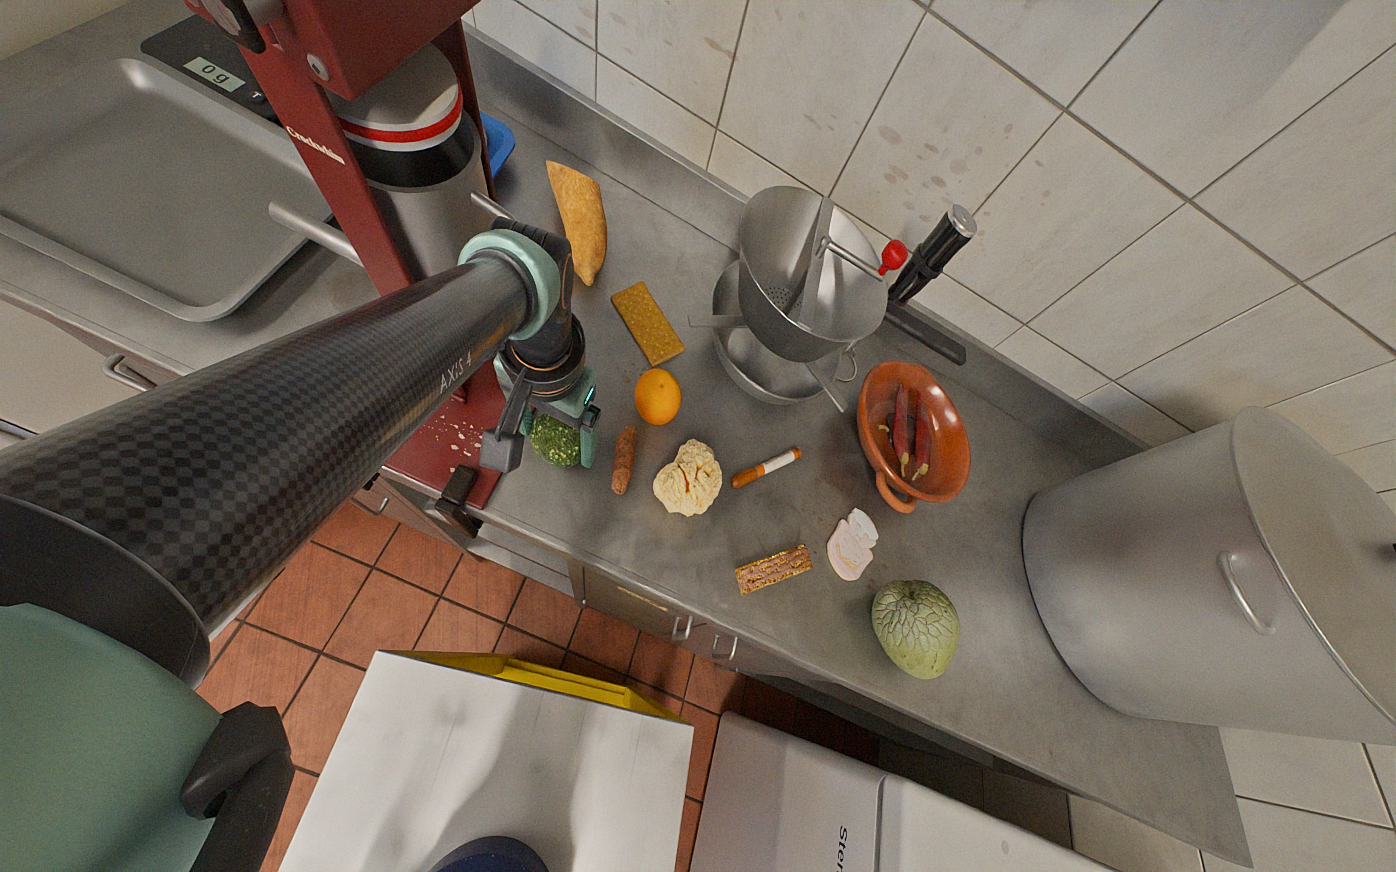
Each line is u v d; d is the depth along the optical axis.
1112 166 0.477
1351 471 0.479
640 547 0.479
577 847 0.437
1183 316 0.573
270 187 0.491
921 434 0.620
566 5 0.531
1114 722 0.604
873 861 0.526
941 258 0.486
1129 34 0.400
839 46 0.475
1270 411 0.525
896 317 0.497
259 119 0.492
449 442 0.447
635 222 0.658
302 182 0.506
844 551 0.551
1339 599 0.394
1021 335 0.673
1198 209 0.483
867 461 0.633
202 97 0.483
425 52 0.277
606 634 1.237
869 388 0.638
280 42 0.197
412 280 0.325
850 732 1.360
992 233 0.572
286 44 0.197
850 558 0.550
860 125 0.527
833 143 0.552
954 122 0.494
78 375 0.621
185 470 0.056
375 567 1.120
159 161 0.462
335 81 0.204
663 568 0.479
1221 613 0.448
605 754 0.474
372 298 0.484
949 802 0.519
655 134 0.619
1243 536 0.433
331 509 0.080
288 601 1.038
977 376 0.740
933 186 0.552
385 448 0.094
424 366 0.109
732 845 0.890
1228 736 0.663
